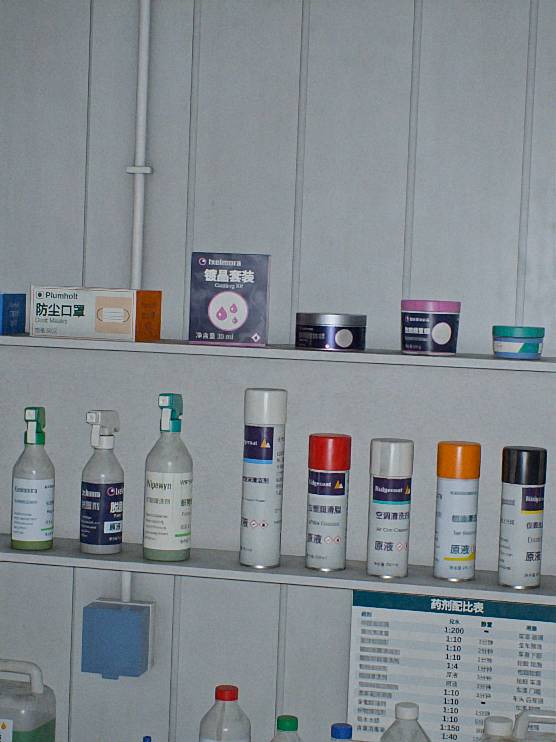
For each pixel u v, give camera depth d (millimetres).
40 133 2872
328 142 2759
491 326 2713
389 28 2726
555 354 2692
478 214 2709
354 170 2751
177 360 2803
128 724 2890
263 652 2828
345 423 2743
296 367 2757
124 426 2831
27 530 2718
